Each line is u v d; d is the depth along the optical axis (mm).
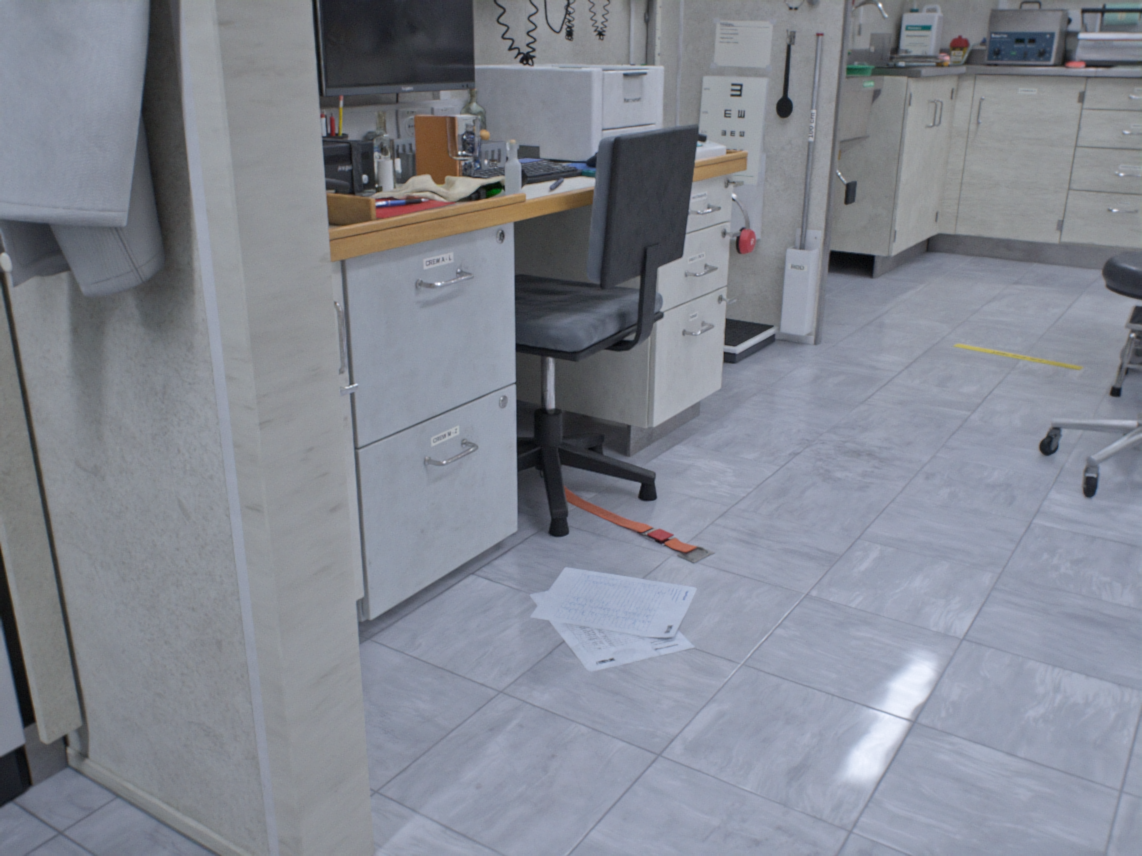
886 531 2373
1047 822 1490
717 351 2962
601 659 1874
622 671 1840
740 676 1828
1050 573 2190
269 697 1234
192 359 1147
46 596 1432
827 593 2105
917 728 1692
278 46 1028
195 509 1226
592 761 1610
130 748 1485
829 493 2571
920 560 2241
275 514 1147
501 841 1448
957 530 2380
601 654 1889
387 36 2342
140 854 1420
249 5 991
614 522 2406
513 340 2120
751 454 2810
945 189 5374
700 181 2670
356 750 1346
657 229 2259
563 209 2124
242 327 1067
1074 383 3416
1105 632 1972
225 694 1307
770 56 3615
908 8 5761
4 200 949
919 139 4837
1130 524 2416
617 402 2757
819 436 2942
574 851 1431
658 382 2694
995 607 2057
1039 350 3780
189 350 1145
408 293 1827
